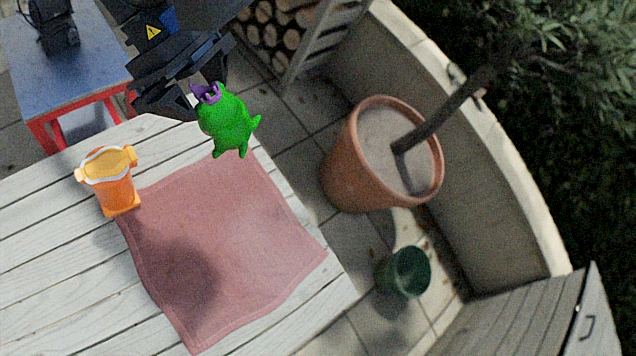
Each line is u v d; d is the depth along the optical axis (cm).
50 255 57.1
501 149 89.8
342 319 114.7
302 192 139.6
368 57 136.7
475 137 94.6
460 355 82.6
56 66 72.6
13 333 50.6
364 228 132.0
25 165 143.6
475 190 103.9
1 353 48.8
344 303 53.3
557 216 81.9
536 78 76.6
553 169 81.3
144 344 50.8
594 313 36.2
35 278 55.2
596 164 52.9
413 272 112.9
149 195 62.5
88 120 116.7
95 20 79.8
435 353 97.7
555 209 83.5
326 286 55.3
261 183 63.8
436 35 131.7
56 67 72.4
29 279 55.0
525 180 83.6
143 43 28.5
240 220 60.4
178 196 62.5
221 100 31.6
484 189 98.8
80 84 70.1
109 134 68.3
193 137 68.3
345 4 129.3
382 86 136.7
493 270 100.5
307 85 167.0
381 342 109.1
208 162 65.4
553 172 80.2
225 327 52.0
